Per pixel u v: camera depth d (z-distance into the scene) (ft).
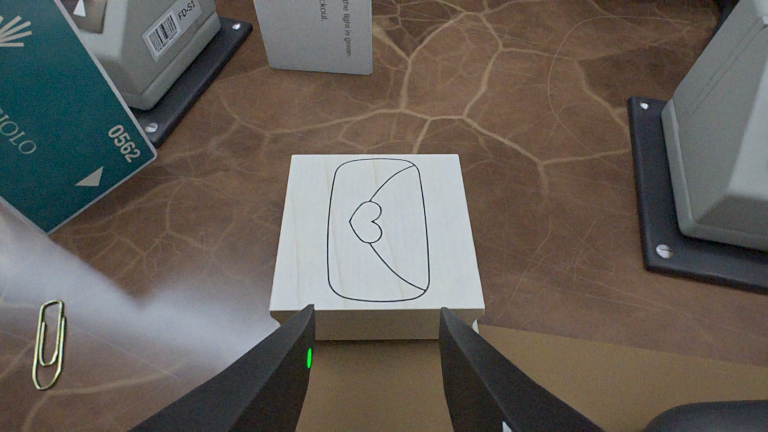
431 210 0.500
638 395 0.470
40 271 0.561
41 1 0.449
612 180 0.640
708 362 0.488
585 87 0.747
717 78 0.546
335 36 0.706
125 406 0.475
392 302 0.430
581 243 0.584
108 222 0.601
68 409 0.474
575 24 0.842
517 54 0.794
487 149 0.672
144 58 0.644
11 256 0.573
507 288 0.549
